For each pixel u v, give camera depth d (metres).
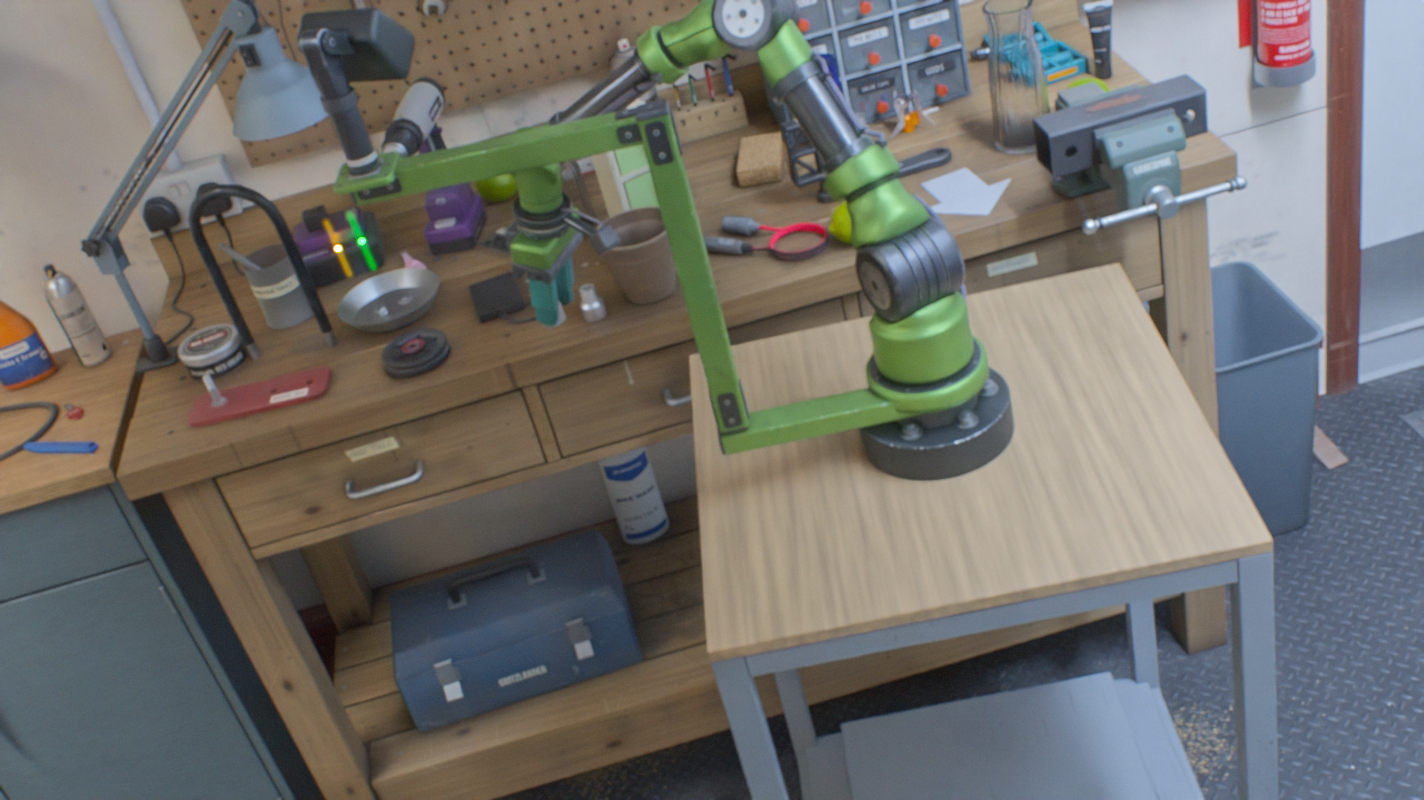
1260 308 2.684
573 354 1.982
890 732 2.188
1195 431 1.627
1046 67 2.311
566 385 2.043
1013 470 1.640
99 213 2.370
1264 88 2.614
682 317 1.981
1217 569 1.489
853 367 1.868
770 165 2.206
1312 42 2.584
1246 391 2.498
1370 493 2.734
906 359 1.609
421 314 2.104
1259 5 2.468
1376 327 3.060
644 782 2.555
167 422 2.041
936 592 1.513
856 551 1.589
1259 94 2.618
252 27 1.805
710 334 1.583
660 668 2.425
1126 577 1.488
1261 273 2.656
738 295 1.981
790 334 1.962
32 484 2.087
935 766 2.120
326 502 2.073
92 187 2.347
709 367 1.605
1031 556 1.525
